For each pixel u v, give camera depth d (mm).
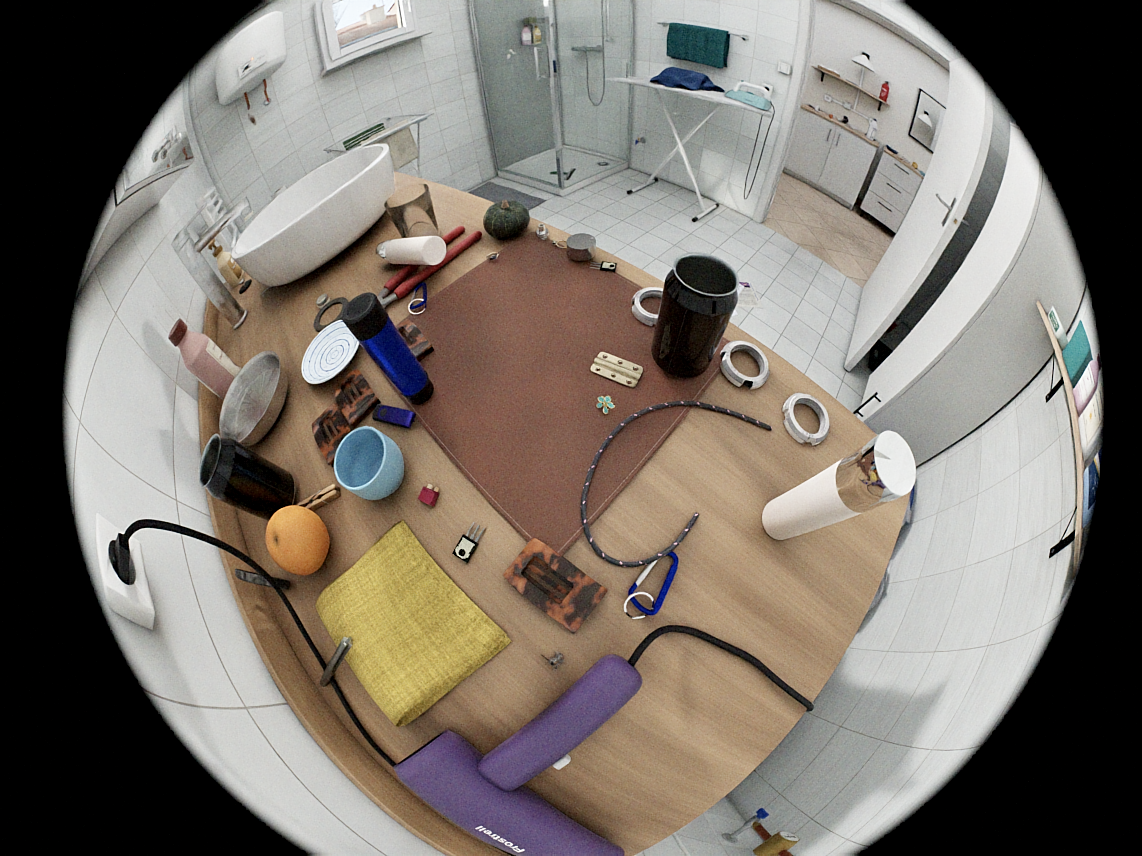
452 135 1858
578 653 231
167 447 189
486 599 253
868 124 1632
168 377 234
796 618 230
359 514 287
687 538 273
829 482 182
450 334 385
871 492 144
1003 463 406
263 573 175
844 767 272
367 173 410
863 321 1392
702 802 144
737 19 846
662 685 214
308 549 225
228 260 482
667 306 276
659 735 191
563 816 130
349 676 207
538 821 114
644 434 318
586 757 183
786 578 249
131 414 120
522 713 205
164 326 243
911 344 905
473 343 376
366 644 207
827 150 2018
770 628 229
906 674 369
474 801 115
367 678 189
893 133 1470
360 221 457
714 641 224
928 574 554
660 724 196
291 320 433
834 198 2381
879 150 1765
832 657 204
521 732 168
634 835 126
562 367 356
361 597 235
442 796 111
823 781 279
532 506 289
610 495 292
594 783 167
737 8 763
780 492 287
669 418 325
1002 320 374
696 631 229
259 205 1117
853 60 1073
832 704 534
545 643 236
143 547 79
